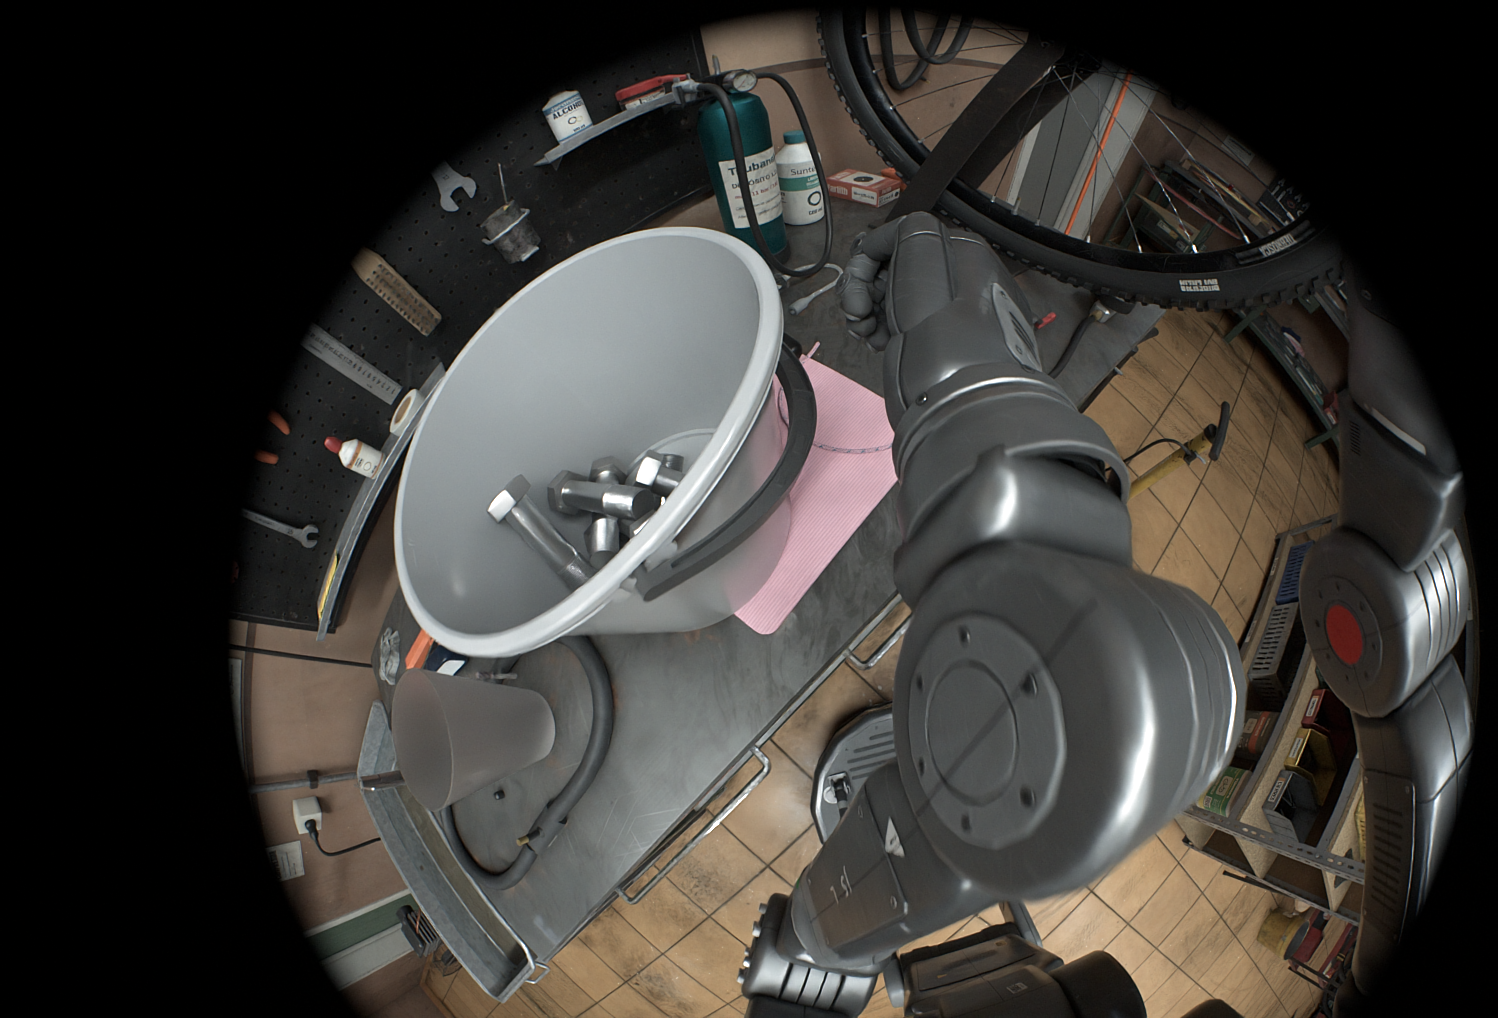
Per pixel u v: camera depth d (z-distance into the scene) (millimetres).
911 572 98
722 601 301
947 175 288
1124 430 1359
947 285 93
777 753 1251
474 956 388
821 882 162
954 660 74
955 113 348
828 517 385
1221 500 1342
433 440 158
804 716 1260
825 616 381
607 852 359
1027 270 427
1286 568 1202
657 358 273
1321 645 117
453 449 179
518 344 183
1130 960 1166
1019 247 360
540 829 339
